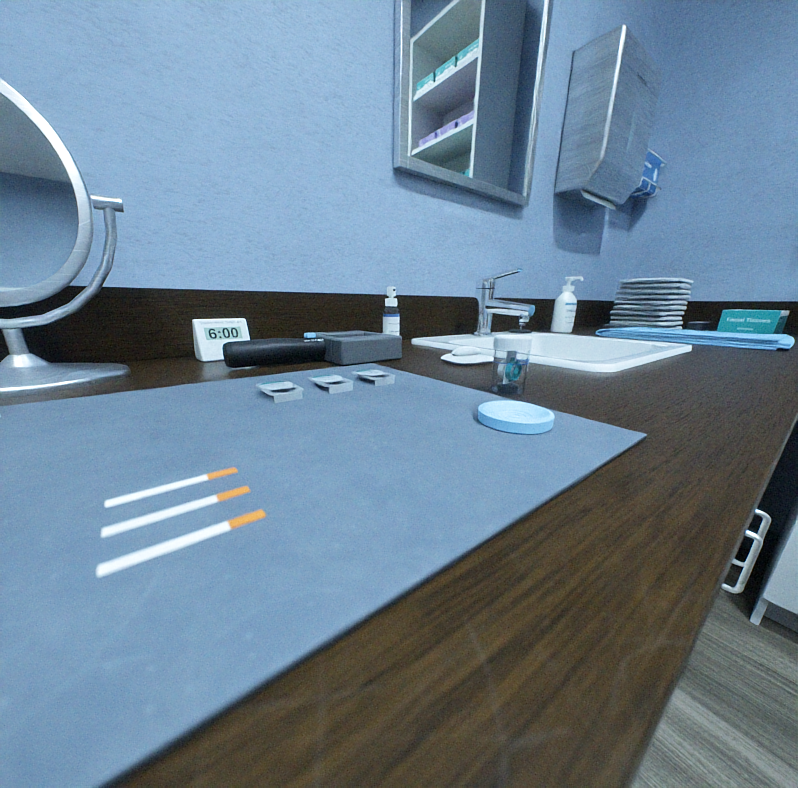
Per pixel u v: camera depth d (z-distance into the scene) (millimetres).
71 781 57
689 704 752
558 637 87
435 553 111
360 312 683
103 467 165
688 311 1243
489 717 70
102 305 444
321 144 576
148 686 72
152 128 445
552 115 913
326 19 534
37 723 65
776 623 946
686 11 1127
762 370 453
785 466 1132
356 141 611
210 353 472
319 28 531
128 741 63
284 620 87
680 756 665
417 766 63
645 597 99
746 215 1102
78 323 434
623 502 147
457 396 296
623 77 845
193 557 108
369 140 625
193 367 433
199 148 479
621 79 842
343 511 132
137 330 472
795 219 1024
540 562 113
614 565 112
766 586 899
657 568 110
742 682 797
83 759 60
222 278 537
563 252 1115
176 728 65
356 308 675
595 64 860
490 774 62
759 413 271
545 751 65
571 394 322
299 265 605
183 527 122
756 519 1211
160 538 116
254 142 517
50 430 210
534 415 233
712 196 1155
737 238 1127
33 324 335
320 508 134
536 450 189
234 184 515
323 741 66
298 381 346
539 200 971
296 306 600
